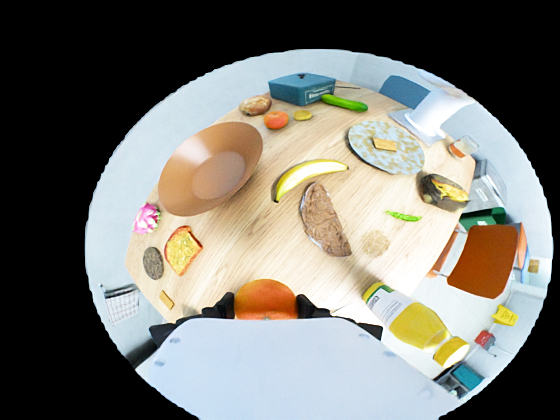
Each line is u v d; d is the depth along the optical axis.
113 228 0.233
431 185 0.273
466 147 0.235
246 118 0.277
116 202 0.200
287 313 0.120
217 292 0.296
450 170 0.316
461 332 1.192
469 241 0.539
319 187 0.284
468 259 0.506
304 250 0.303
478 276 0.416
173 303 0.285
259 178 0.291
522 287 0.925
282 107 0.281
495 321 1.228
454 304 1.148
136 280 0.276
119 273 0.329
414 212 0.313
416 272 0.319
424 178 0.291
